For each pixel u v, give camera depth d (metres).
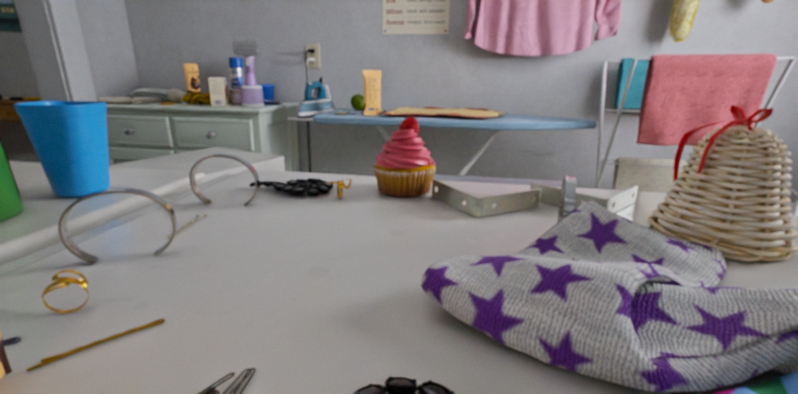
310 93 1.723
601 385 0.167
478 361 0.180
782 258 0.282
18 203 0.385
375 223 0.343
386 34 1.857
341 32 1.887
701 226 0.294
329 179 0.484
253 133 1.671
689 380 0.157
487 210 0.360
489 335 0.189
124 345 0.187
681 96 1.378
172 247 0.290
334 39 1.901
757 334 0.168
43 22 1.674
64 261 0.270
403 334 0.198
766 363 0.164
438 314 0.215
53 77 1.741
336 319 0.209
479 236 0.319
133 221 0.342
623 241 0.266
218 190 0.433
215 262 0.269
